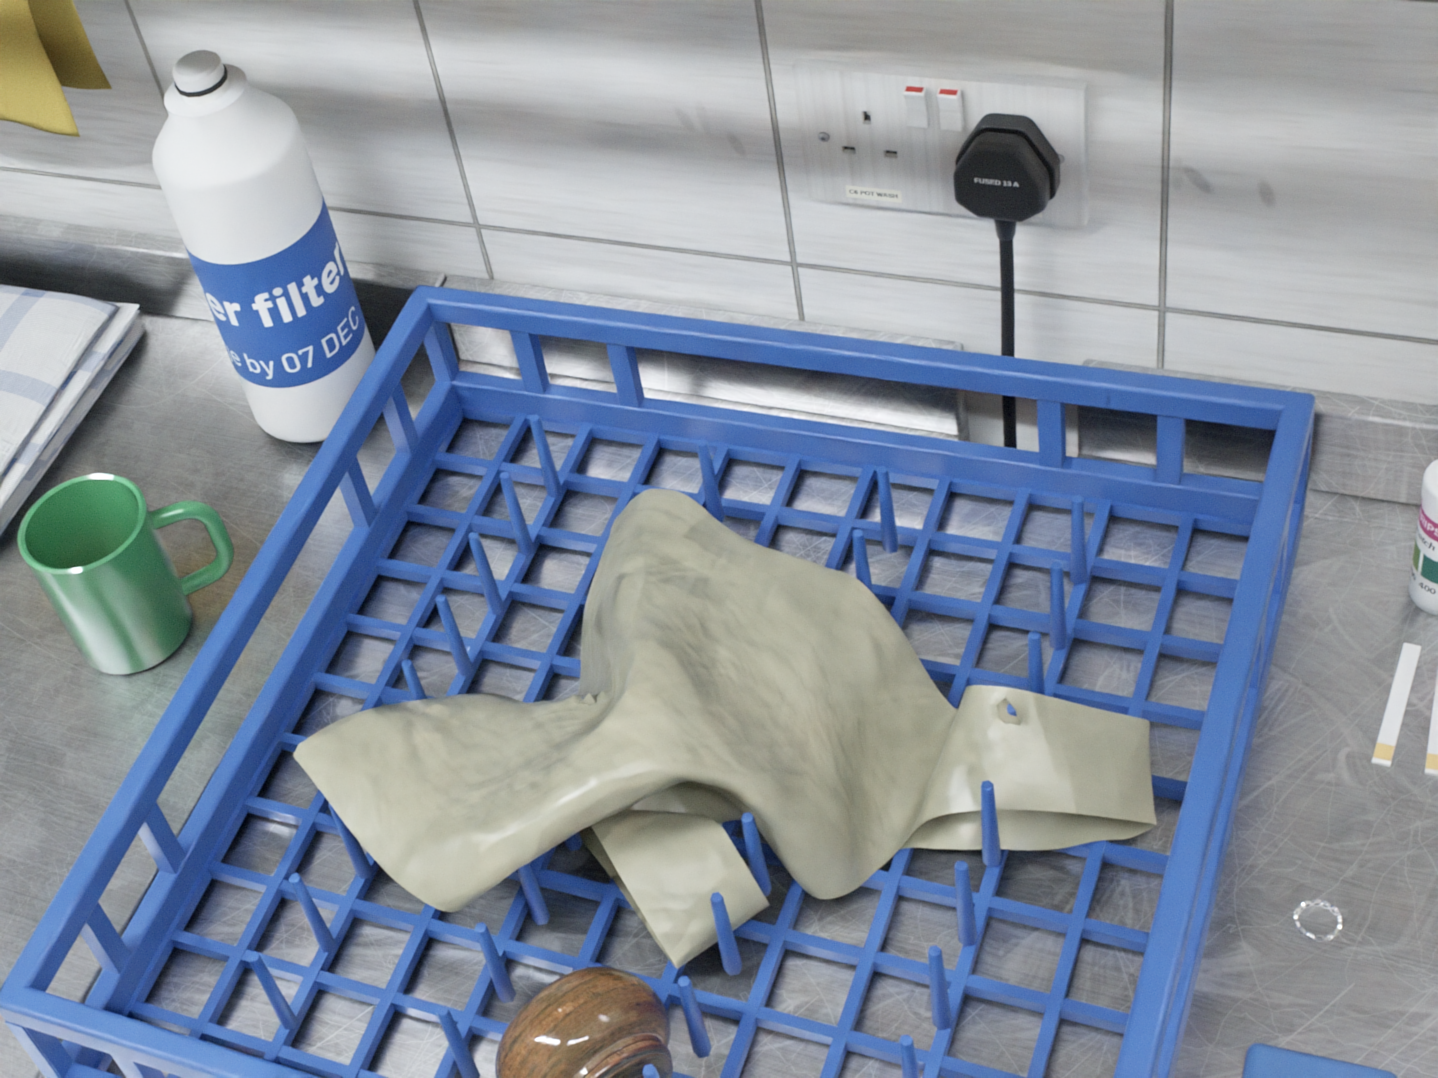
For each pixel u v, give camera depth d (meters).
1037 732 1.002
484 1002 1.045
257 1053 1.056
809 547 1.197
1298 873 0.997
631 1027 0.933
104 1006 1.068
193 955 1.112
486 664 1.196
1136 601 1.120
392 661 1.197
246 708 1.215
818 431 1.213
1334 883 0.989
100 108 1.363
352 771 1.062
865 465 1.212
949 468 1.187
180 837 1.127
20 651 1.288
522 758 1.034
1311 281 1.063
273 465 1.344
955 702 1.090
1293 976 0.964
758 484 1.237
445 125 1.242
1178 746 1.057
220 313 1.271
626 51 1.141
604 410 1.272
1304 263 1.057
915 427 1.235
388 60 1.222
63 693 1.256
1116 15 0.998
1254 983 0.966
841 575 1.082
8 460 1.368
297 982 1.082
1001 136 1.047
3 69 1.255
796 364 1.172
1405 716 1.038
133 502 1.232
